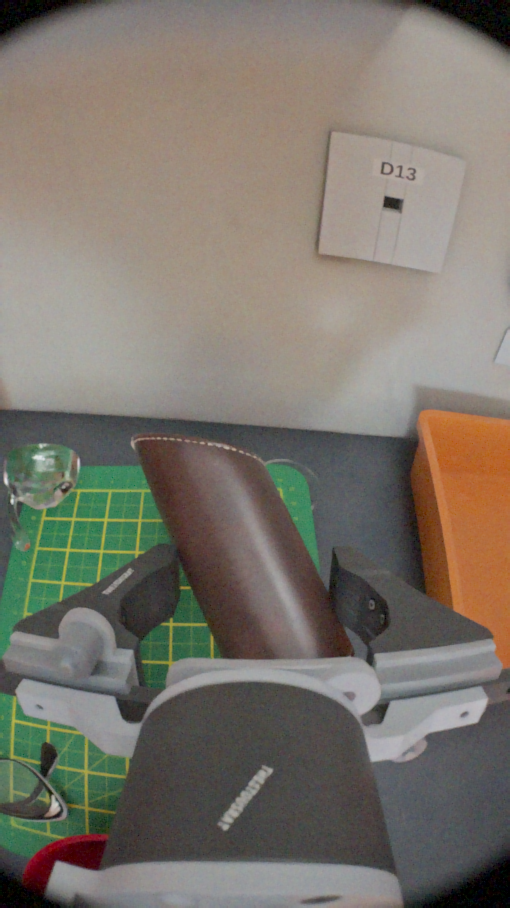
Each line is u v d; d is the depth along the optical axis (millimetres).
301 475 335
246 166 211
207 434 364
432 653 110
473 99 152
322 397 345
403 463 350
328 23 133
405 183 199
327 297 276
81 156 204
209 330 305
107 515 307
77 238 250
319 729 71
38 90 164
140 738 79
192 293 282
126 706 103
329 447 358
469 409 337
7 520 303
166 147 203
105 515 307
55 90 166
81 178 216
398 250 234
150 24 137
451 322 277
